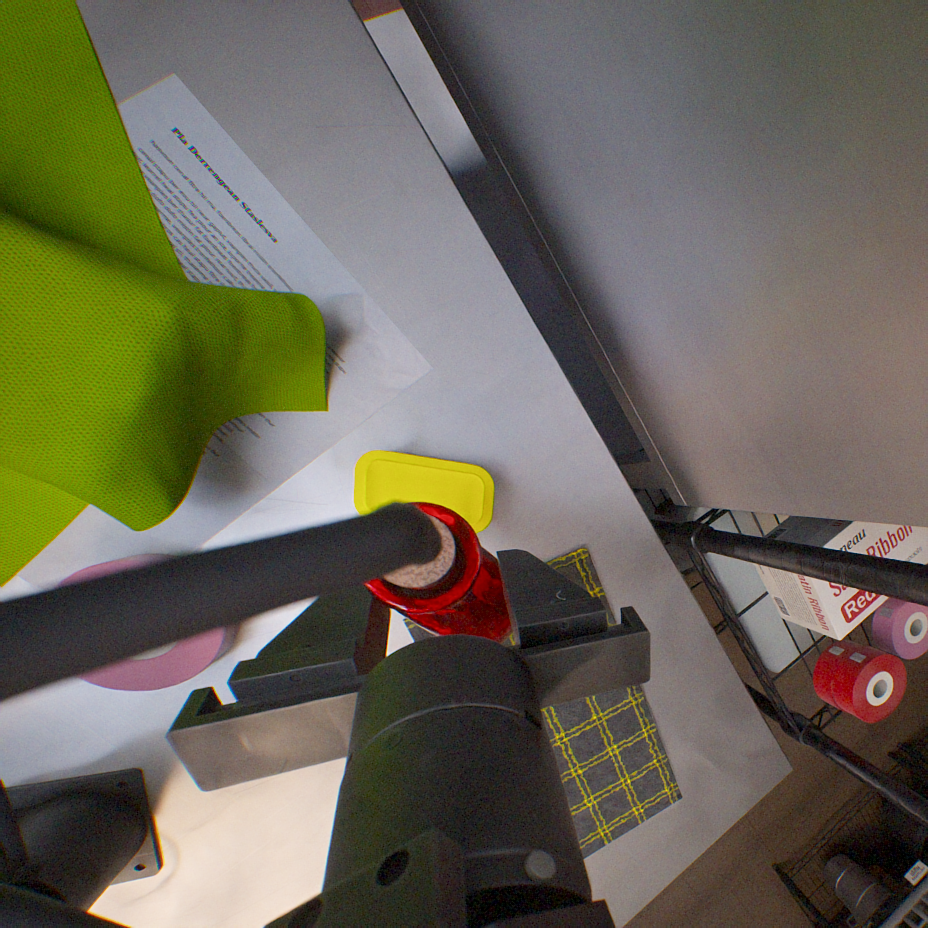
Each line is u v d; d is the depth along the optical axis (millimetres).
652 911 1757
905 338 213
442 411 418
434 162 384
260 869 426
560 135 319
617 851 574
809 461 316
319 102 351
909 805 535
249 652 394
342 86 354
